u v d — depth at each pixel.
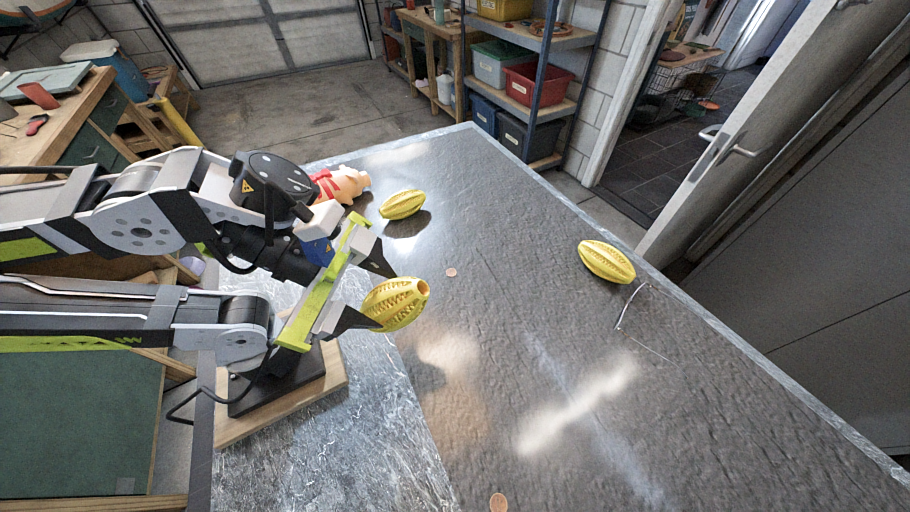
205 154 0.262
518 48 2.145
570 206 0.773
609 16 1.656
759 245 1.121
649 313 0.559
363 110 3.311
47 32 2.286
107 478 0.857
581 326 0.543
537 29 1.790
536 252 0.666
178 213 0.226
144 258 1.519
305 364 0.471
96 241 0.227
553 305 0.574
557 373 0.487
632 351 0.510
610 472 0.399
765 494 0.382
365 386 0.478
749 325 1.268
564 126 2.266
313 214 0.256
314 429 0.438
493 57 2.075
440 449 0.419
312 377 0.459
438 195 0.811
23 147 1.089
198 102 3.520
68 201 0.216
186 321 0.337
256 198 0.249
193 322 0.340
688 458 0.408
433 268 0.639
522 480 0.394
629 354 0.507
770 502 0.376
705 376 0.481
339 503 0.381
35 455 0.732
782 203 1.014
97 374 0.956
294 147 2.775
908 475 0.393
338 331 0.308
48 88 1.361
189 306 0.349
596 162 2.122
